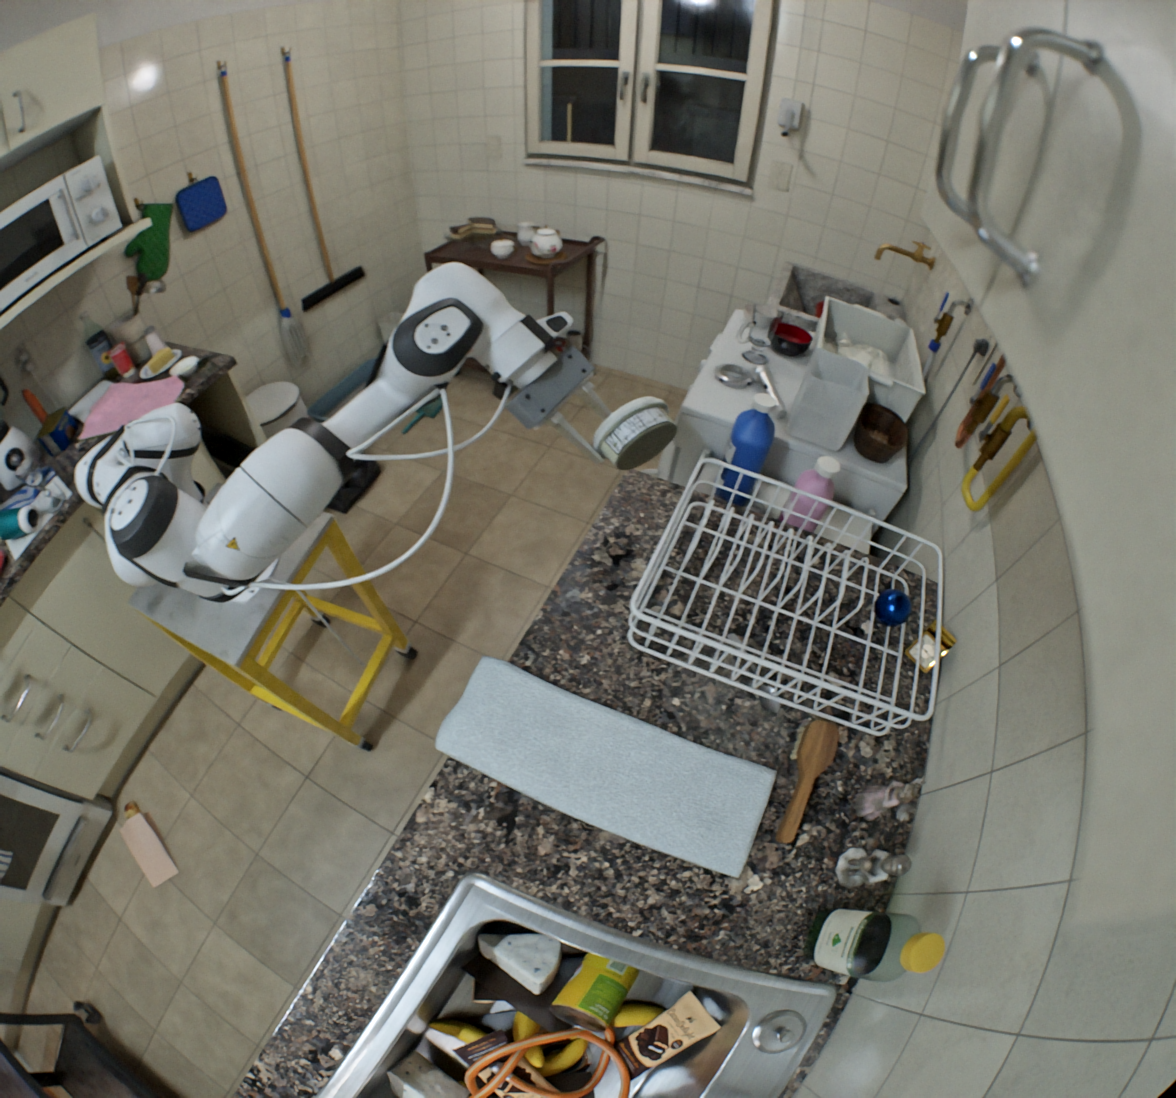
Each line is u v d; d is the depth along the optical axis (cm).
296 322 187.1
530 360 61.7
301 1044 30.8
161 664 126.7
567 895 47.4
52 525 78.4
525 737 58.5
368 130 163.8
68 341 99.1
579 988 43.2
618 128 153.1
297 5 86.8
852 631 68.5
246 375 180.2
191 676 147.3
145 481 43.5
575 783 55.1
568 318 64.1
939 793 48.3
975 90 18.2
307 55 110.5
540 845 51.1
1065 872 21.3
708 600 71.8
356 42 122.8
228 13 68.3
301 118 131.5
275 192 145.1
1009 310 16.4
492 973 49.1
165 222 108.6
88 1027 46.7
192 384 108.0
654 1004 49.4
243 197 133.8
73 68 31.6
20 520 71.3
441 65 147.8
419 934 43.3
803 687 63.3
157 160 92.6
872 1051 25.0
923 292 130.9
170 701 139.3
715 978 40.0
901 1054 21.3
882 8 70.4
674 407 239.7
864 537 99.6
